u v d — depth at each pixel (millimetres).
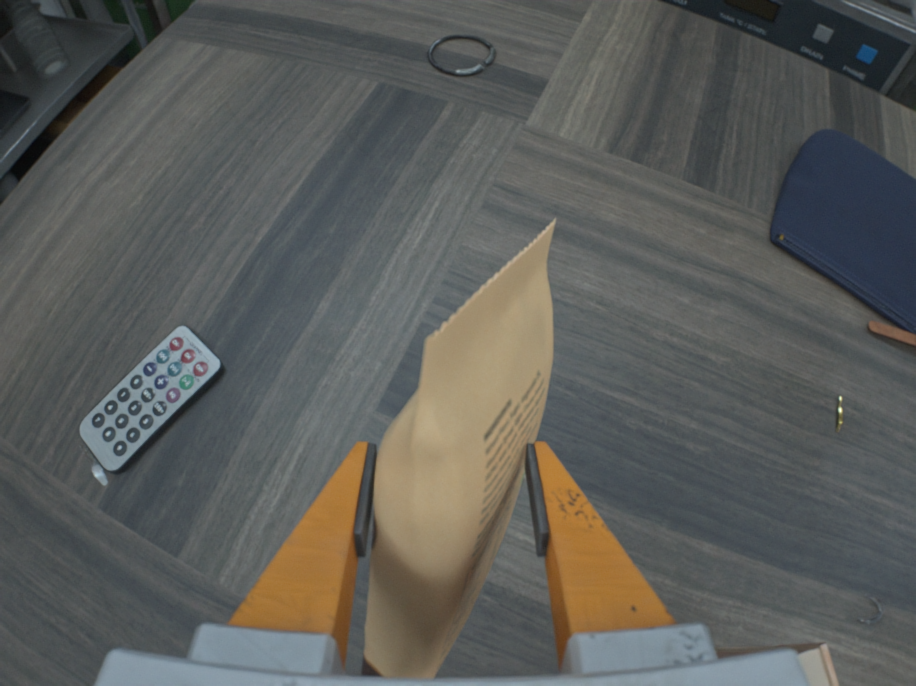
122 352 426
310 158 512
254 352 429
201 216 483
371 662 173
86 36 1256
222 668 77
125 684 72
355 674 335
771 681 73
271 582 112
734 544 373
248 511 378
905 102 825
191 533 370
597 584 113
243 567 362
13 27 1255
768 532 376
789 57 615
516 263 137
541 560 369
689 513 383
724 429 410
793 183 496
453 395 116
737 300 458
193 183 499
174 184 499
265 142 521
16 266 460
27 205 492
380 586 149
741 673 75
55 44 1249
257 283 454
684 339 441
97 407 397
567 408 415
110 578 352
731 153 531
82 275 456
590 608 107
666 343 439
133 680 73
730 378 427
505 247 473
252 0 632
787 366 433
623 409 415
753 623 349
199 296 448
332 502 135
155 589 351
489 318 132
